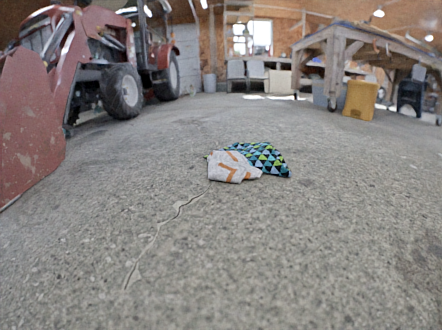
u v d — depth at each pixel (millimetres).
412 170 498
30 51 383
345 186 446
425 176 449
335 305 178
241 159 556
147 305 192
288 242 298
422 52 1101
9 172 356
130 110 1502
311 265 247
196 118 1351
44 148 528
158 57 2232
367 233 286
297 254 272
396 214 315
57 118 597
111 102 1275
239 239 313
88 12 849
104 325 152
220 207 400
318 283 216
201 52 4595
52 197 414
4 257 191
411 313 129
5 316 103
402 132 1054
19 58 343
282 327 165
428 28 2192
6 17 1222
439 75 1384
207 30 4268
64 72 782
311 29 4306
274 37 4460
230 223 353
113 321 160
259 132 938
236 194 444
